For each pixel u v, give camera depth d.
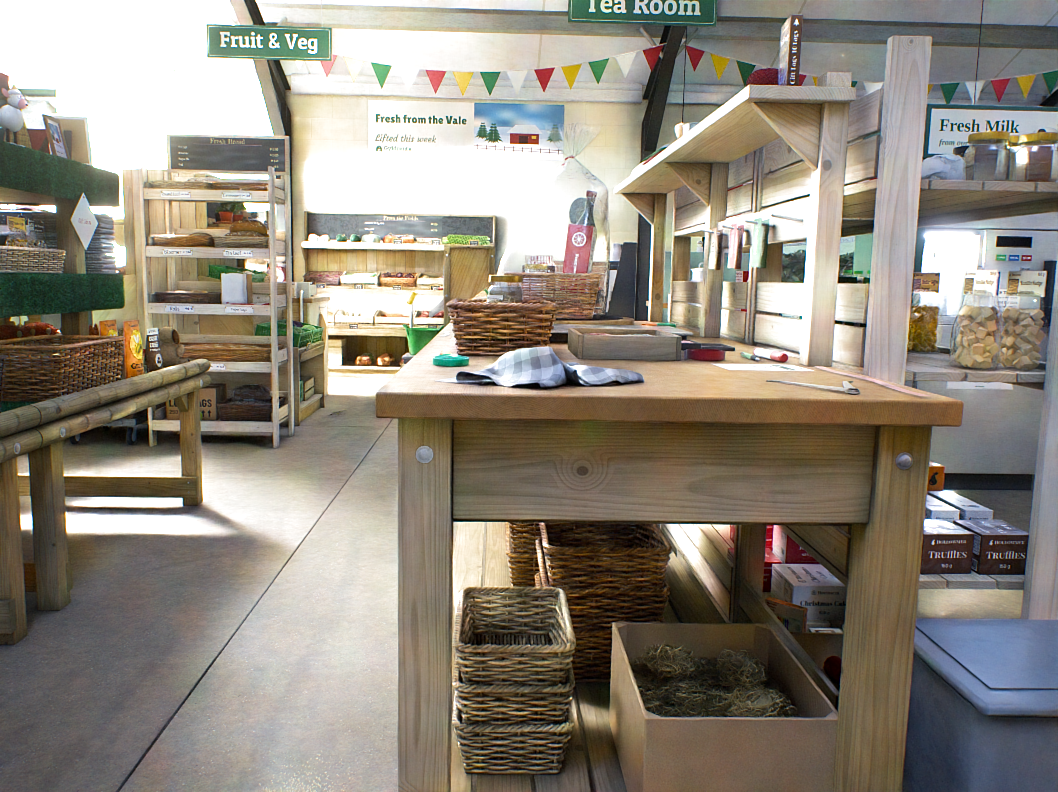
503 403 1.073
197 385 3.768
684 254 3.040
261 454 4.977
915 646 1.314
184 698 2.110
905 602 1.150
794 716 1.408
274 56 6.859
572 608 1.777
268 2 7.923
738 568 2.168
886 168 1.388
